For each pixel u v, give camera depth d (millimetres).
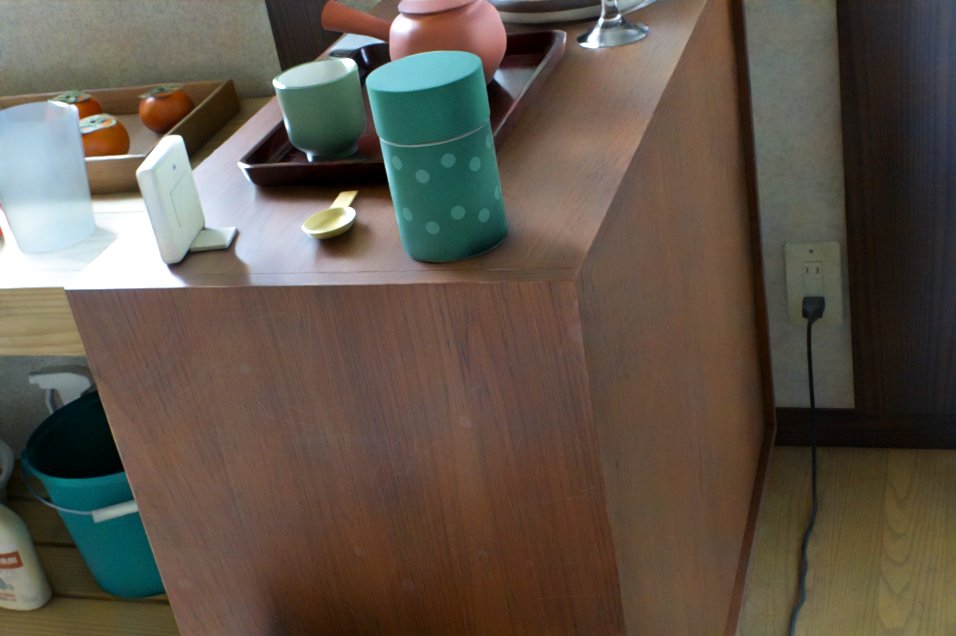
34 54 1983
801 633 1625
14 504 2209
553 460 977
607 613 1033
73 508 1863
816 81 1696
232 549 1107
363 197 1081
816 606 1661
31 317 1540
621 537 1077
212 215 1099
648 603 1169
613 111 1157
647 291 1171
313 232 1002
